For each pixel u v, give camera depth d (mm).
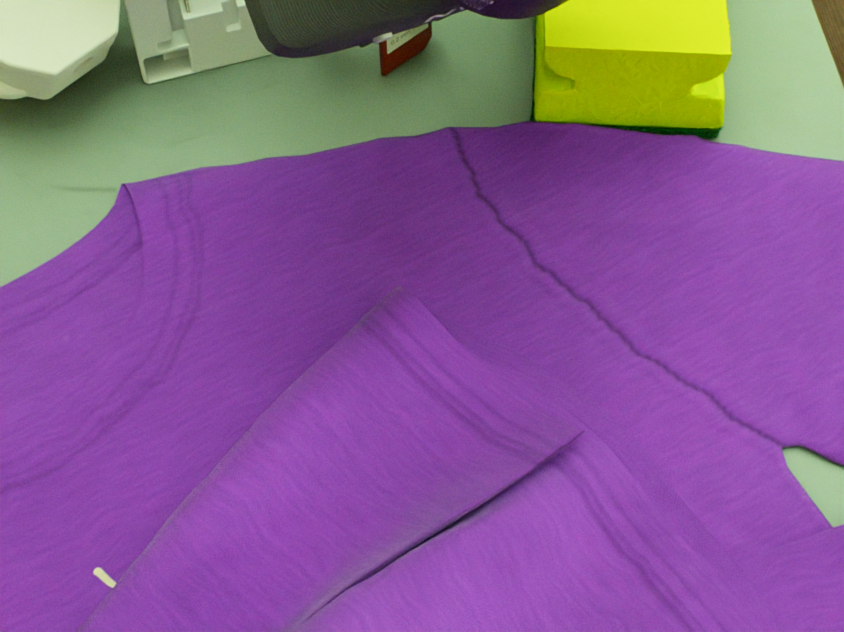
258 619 401
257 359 457
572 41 474
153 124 520
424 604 383
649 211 486
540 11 388
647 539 414
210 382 452
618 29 476
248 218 489
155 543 406
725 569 405
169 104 525
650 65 475
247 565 408
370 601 376
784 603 399
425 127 514
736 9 545
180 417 445
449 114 518
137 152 513
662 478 427
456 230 484
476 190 493
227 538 409
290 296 470
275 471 420
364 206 491
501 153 501
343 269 476
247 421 444
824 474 430
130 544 421
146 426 444
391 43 519
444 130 509
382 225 486
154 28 511
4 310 472
